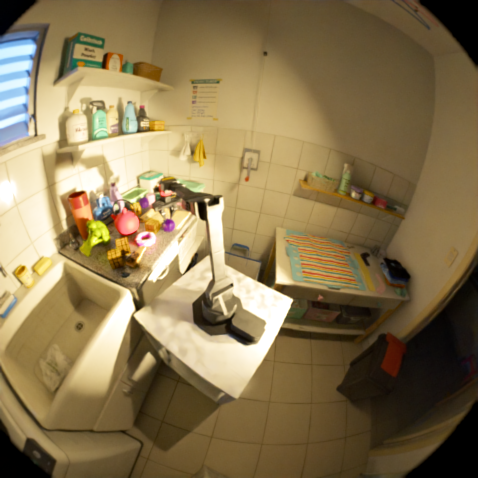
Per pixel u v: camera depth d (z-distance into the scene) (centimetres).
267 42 69.4
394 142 80.3
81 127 51.9
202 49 78.9
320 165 107.1
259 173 121.1
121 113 86.4
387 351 66.9
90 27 28.3
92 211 87.5
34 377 28.1
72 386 24.7
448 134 42.4
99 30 34.6
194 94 99.1
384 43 39.3
